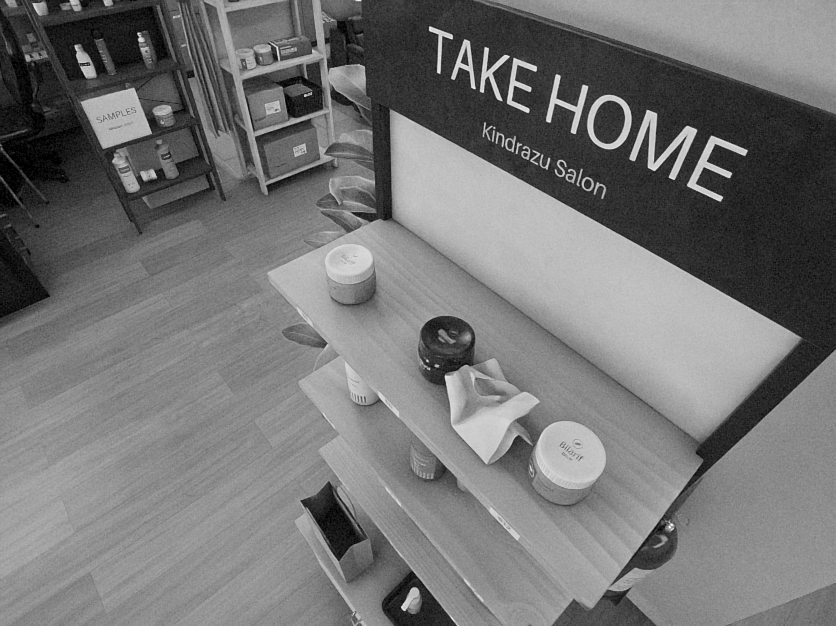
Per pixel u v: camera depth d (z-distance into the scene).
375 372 0.599
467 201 0.654
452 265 0.743
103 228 3.044
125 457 1.985
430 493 0.787
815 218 0.330
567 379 0.600
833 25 0.311
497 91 0.490
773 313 0.384
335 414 0.884
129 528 1.789
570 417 0.562
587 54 0.399
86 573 1.675
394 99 0.622
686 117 0.364
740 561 1.183
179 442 2.042
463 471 0.513
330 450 1.144
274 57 2.943
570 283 0.581
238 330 2.486
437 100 0.563
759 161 0.340
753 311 0.424
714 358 0.478
